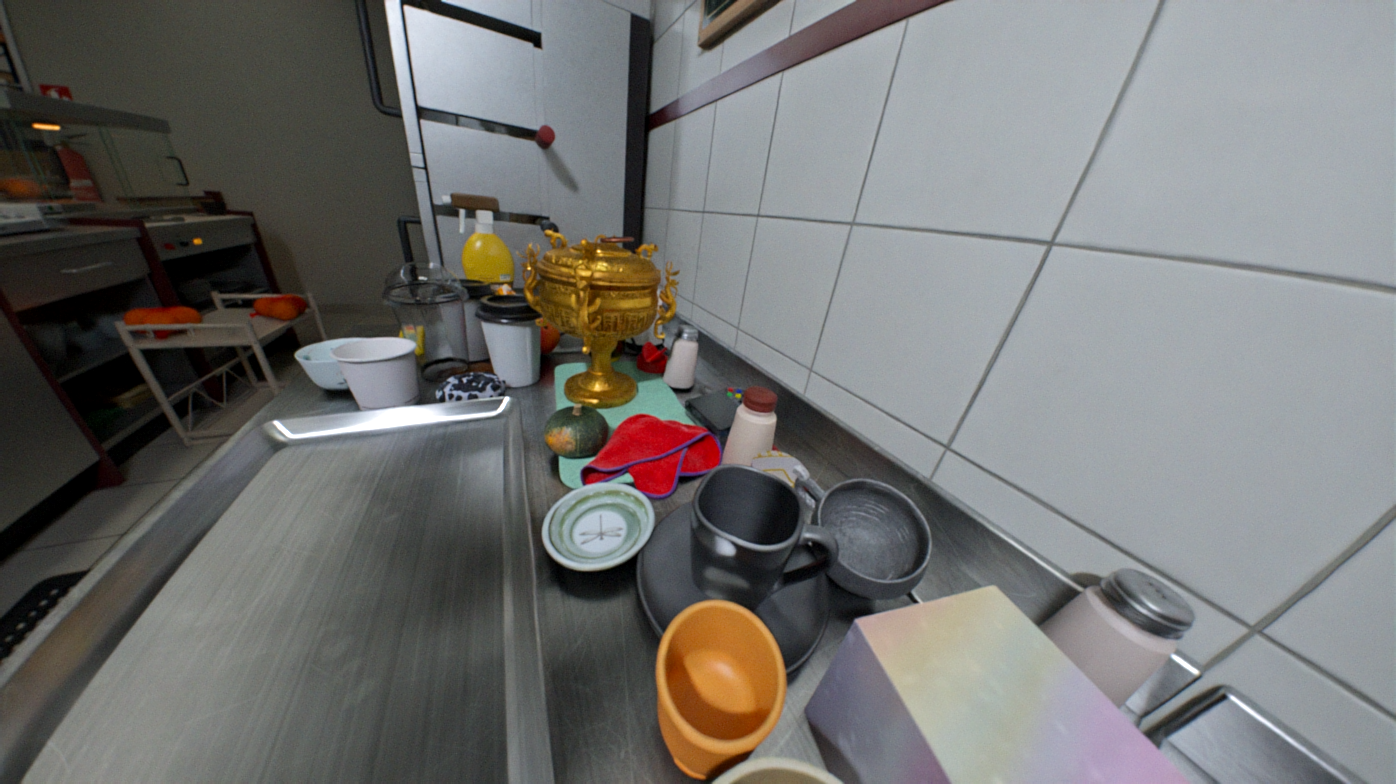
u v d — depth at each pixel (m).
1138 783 0.119
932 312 0.341
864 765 0.158
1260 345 0.179
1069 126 0.240
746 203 0.590
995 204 0.286
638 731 0.193
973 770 0.120
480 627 0.227
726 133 0.621
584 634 0.236
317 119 2.538
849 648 0.172
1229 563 0.194
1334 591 0.161
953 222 0.316
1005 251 0.283
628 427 0.432
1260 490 0.183
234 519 0.267
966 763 0.122
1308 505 0.168
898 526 0.304
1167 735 0.211
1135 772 0.122
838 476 0.437
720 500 0.296
